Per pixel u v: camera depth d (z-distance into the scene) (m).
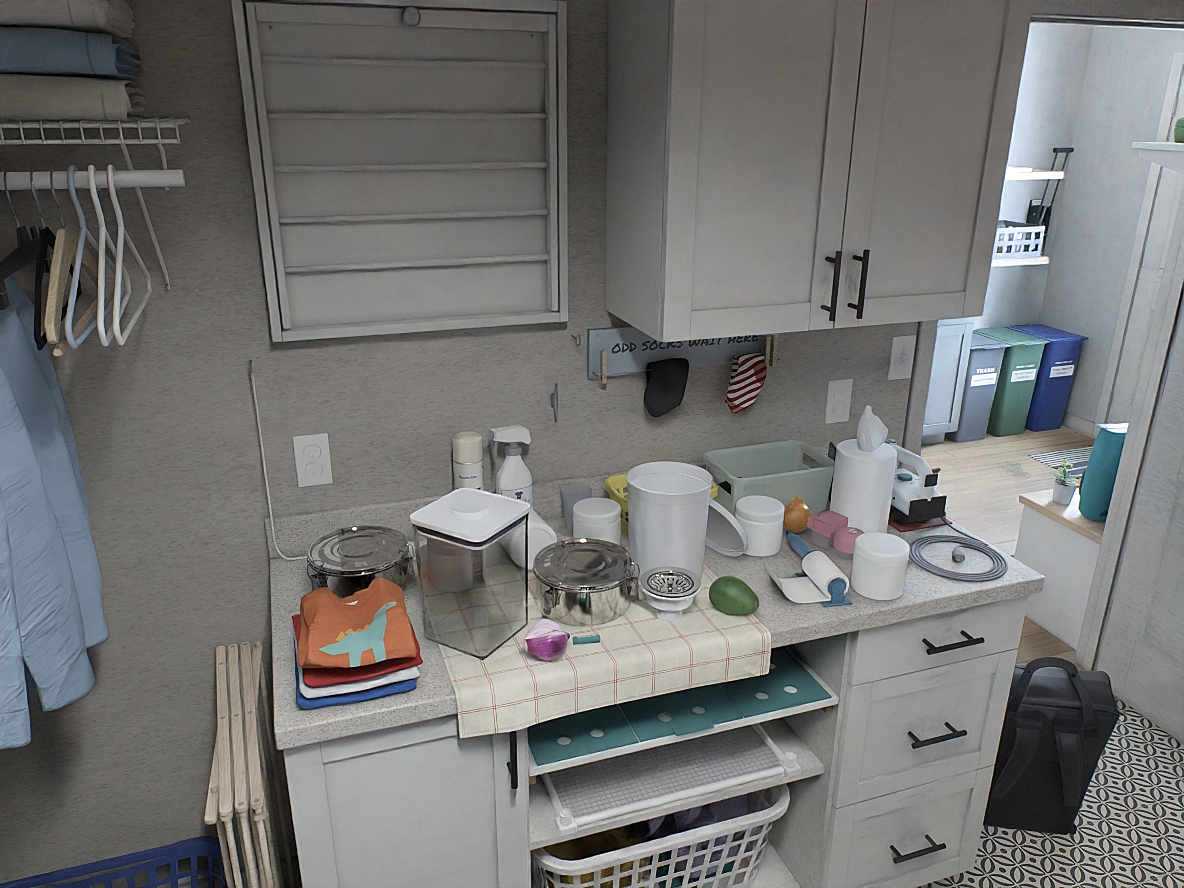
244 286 1.735
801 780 2.039
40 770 1.923
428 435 1.962
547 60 1.743
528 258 1.864
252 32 1.557
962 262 1.895
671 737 1.730
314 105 1.659
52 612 1.402
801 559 1.931
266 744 2.083
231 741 1.659
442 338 1.900
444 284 1.850
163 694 1.958
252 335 1.770
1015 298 5.479
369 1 1.599
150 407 1.752
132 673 1.919
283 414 1.842
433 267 1.831
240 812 1.492
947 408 5.032
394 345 1.871
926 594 1.797
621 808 1.790
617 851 1.849
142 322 1.697
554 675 1.533
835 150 1.699
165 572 1.870
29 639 1.369
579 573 1.685
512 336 1.950
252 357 1.784
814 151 1.694
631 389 2.091
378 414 1.909
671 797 1.822
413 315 1.850
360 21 1.607
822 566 1.782
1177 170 2.683
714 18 1.547
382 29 1.654
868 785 1.941
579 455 2.103
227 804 1.497
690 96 1.571
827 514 1.989
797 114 1.658
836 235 1.762
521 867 1.687
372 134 1.709
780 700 1.828
